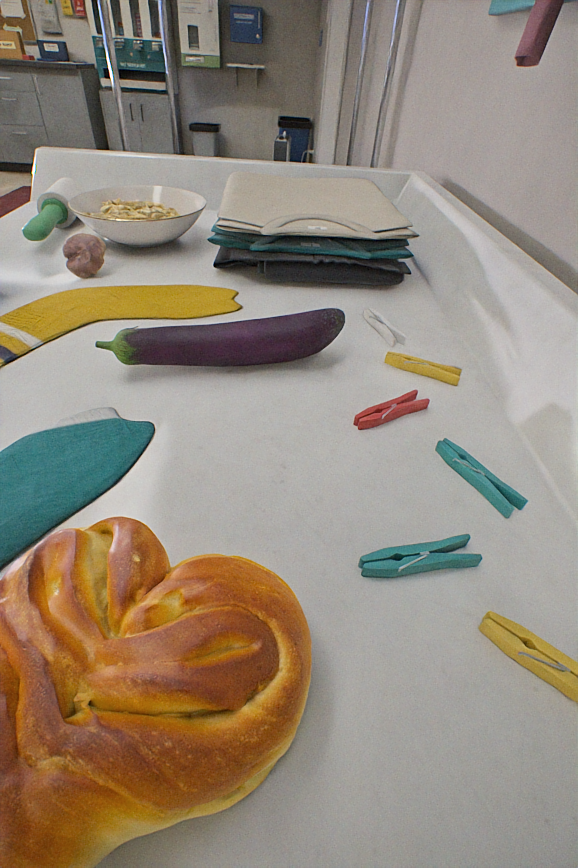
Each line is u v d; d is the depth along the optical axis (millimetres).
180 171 774
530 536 274
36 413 335
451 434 347
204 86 4237
